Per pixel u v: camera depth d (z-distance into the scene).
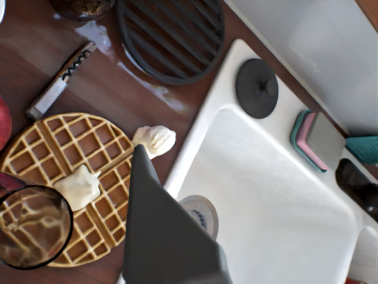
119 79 0.550
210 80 0.645
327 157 0.743
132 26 0.563
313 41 0.671
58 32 0.501
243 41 0.677
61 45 0.503
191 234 0.095
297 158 0.754
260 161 0.801
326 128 0.743
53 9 0.498
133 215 0.111
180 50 0.611
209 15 0.623
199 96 0.632
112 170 0.523
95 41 0.530
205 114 0.625
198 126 0.616
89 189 0.475
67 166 0.491
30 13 0.481
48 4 0.494
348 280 1.083
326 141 0.742
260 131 0.703
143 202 0.115
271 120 0.714
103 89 0.535
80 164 0.497
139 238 0.101
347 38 0.634
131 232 0.104
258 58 0.697
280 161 0.770
